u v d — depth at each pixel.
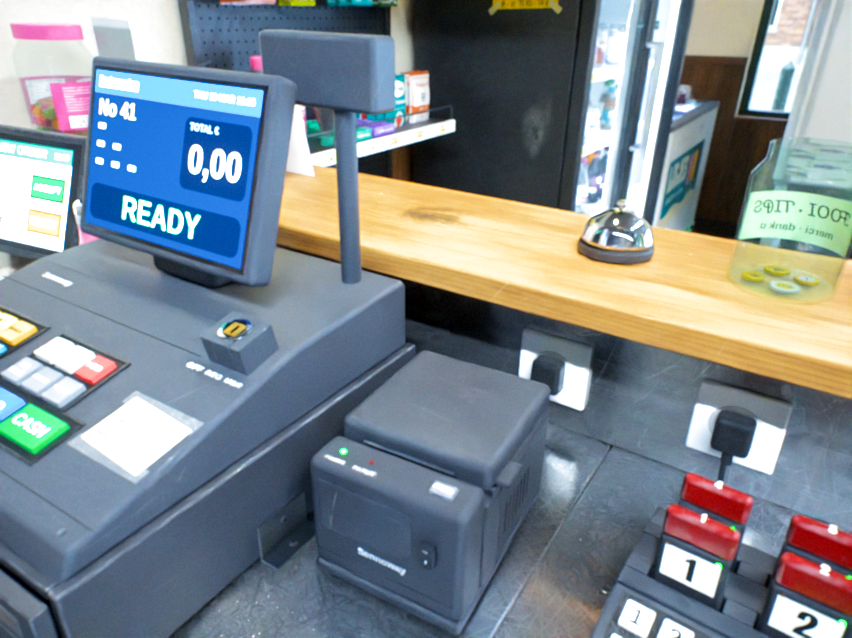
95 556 0.443
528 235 0.791
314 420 0.606
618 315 0.604
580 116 1.939
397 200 0.920
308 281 0.689
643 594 0.507
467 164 2.204
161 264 0.698
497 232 0.799
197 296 0.660
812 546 0.483
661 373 0.689
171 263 0.687
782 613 0.465
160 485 0.475
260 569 0.583
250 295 0.661
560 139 1.996
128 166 0.663
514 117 2.051
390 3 1.871
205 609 0.545
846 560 0.472
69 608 0.430
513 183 2.136
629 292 0.638
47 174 0.911
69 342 0.602
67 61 1.282
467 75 2.086
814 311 0.606
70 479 0.476
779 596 0.461
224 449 0.522
